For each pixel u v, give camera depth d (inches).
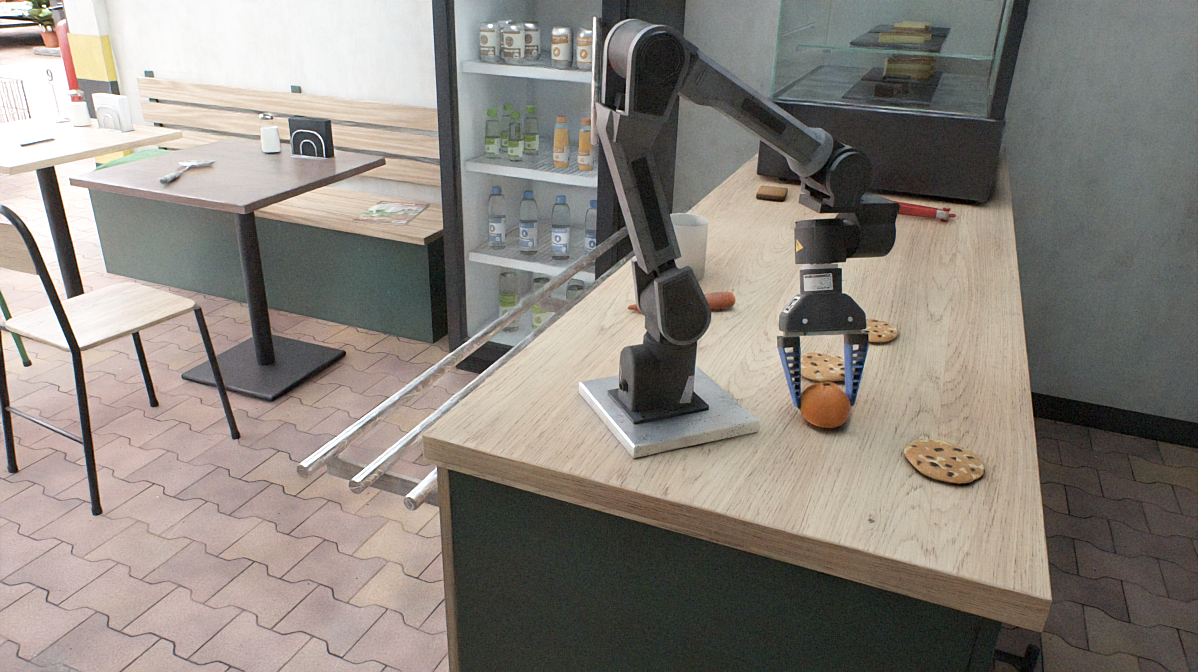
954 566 31.07
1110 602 81.14
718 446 38.20
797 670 35.61
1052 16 96.54
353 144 139.29
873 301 54.84
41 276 79.53
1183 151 96.41
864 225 39.18
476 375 120.62
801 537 32.65
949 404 42.39
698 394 41.27
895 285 57.63
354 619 76.47
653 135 33.77
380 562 83.61
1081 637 76.82
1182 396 105.89
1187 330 102.95
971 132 74.10
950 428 40.22
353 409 110.90
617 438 38.41
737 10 109.60
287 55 139.70
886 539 32.40
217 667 71.01
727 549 34.71
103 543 85.12
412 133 134.68
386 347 128.21
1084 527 91.84
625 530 36.45
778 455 37.64
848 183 37.45
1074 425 112.09
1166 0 91.97
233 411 109.61
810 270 39.12
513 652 42.14
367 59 134.01
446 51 100.40
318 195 139.22
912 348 48.37
